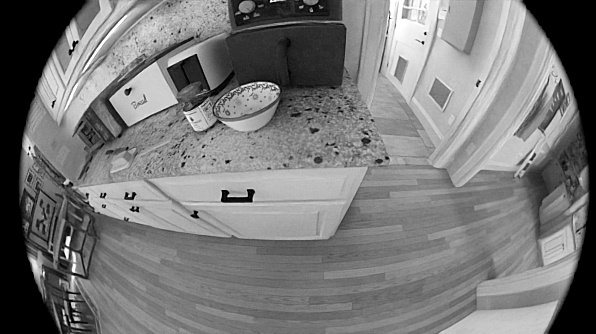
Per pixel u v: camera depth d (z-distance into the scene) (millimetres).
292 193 418
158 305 777
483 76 482
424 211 1127
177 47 342
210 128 345
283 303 879
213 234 954
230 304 865
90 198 574
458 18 426
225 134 326
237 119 253
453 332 495
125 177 302
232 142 311
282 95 392
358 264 985
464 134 896
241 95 334
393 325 728
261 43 278
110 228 1117
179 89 360
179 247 1068
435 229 1039
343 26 237
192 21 349
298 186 386
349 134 304
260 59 316
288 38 270
